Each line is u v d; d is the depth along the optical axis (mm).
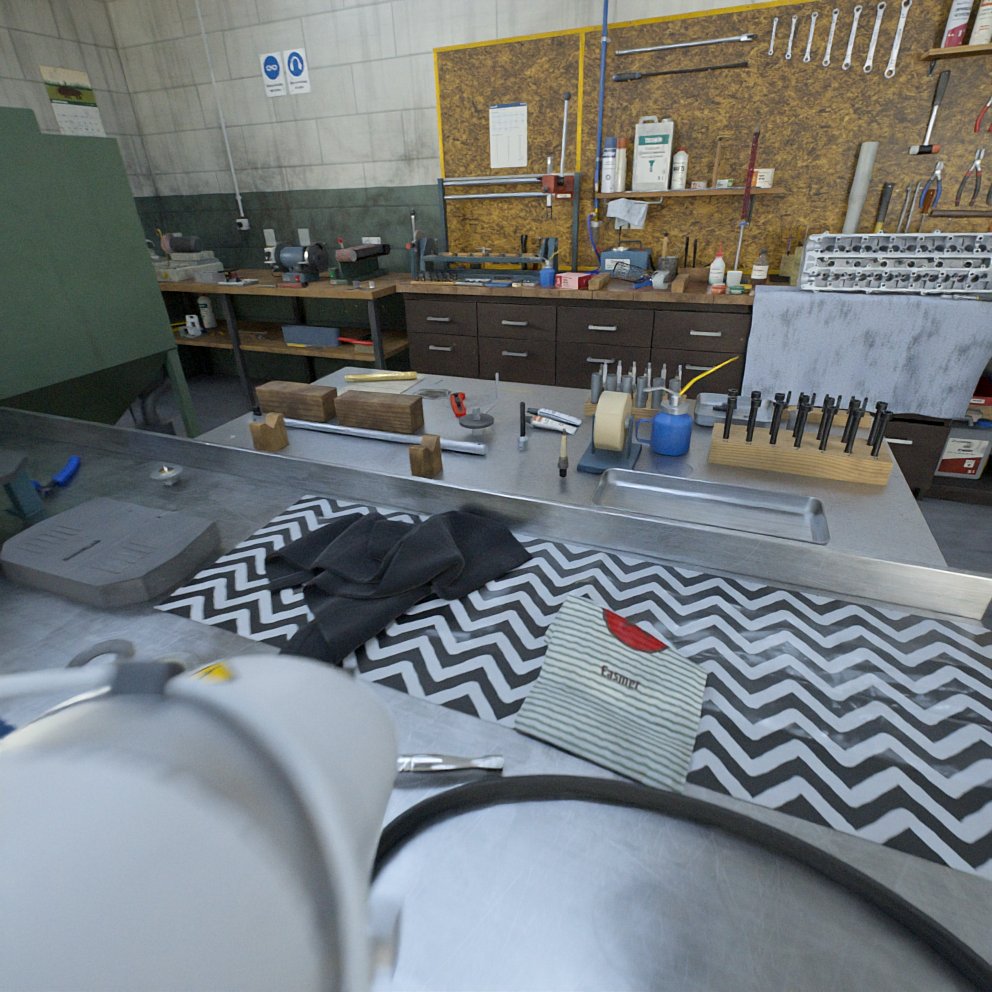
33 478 1094
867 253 2240
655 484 980
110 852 66
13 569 780
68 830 66
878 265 2273
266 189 3782
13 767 77
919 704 561
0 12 3163
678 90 2673
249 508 960
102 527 846
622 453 1091
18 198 1445
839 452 993
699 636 655
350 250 3133
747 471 1037
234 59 3470
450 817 478
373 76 3198
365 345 3300
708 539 751
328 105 3371
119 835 68
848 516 890
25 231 1470
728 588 729
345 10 3104
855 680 590
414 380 1581
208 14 3409
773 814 471
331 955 83
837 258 2301
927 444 2360
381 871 442
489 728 555
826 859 422
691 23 2548
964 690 572
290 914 77
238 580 778
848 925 400
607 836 460
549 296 2715
